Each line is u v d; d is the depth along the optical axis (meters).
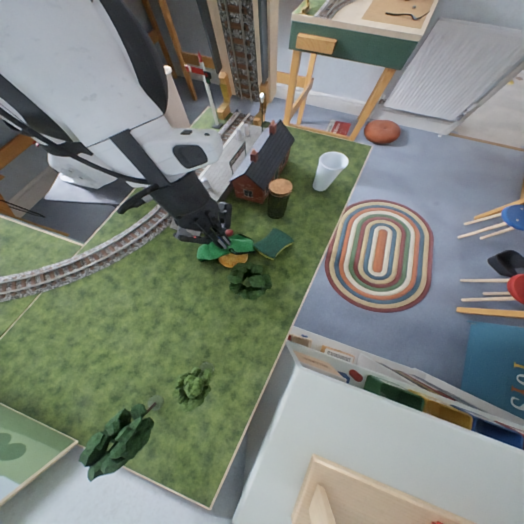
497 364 0.924
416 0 0.747
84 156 0.476
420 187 1.470
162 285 0.382
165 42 1.684
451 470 0.280
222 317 0.361
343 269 1.253
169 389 0.323
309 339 0.975
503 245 1.309
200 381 0.255
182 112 1.421
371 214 1.392
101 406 0.316
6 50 0.091
